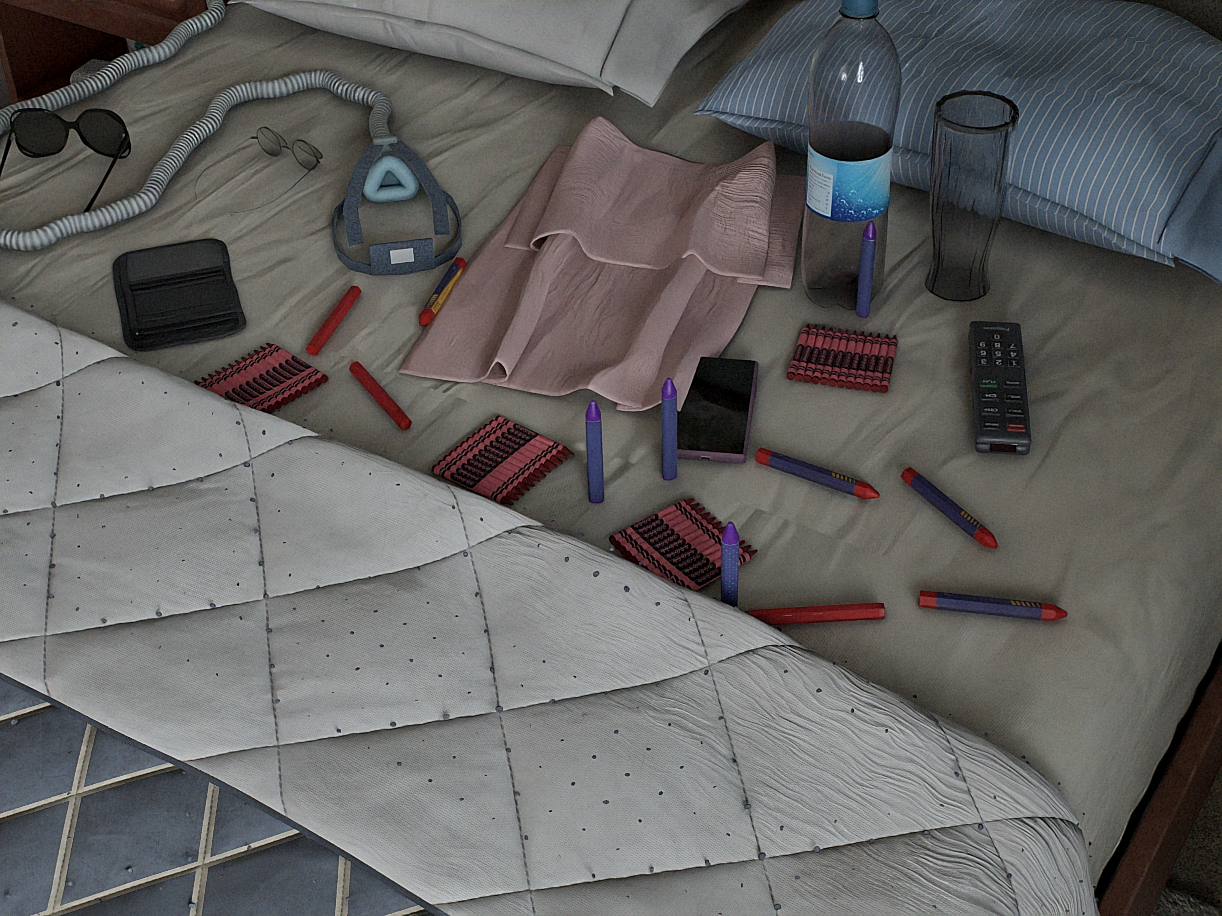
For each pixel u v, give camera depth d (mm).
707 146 2120
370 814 1307
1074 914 1302
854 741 1336
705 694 1389
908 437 1682
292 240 1984
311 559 1530
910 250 1929
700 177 2050
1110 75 1932
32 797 1353
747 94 2054
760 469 1649
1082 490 1616
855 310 1845
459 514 1531
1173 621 1528
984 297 1858
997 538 1569
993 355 1736
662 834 1290
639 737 1360
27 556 1546
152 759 1380
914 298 1856
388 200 2028
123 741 1379
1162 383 1736
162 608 1491
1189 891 2047
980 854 1272
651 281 1887
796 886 1253
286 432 1620
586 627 1443
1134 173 1842
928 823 1290
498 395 1751
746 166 1995
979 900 1244
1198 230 1835
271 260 1953
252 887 1283
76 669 1432
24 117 2104
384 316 1863
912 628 1485
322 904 1268
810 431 1691
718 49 2312
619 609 1442
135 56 2298
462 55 2264
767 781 1325
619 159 2057
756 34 2344
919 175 1979
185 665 1433
